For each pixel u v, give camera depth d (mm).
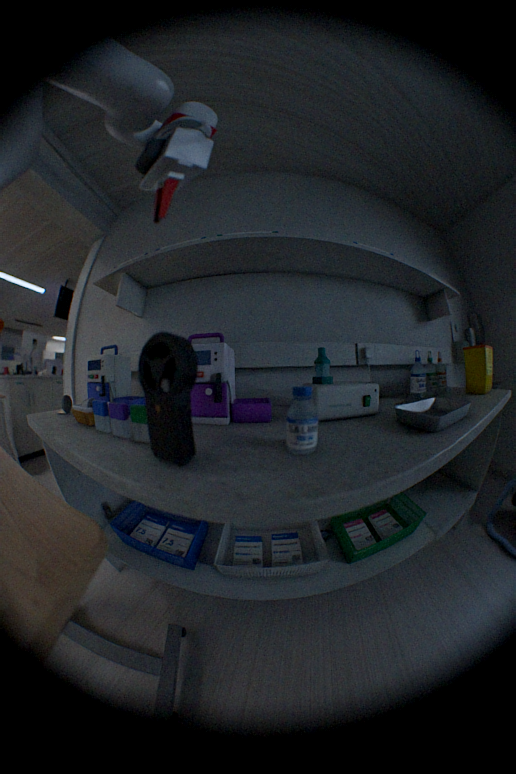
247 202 703
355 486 140
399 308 678
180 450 192
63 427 206
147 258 466
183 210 711
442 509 263
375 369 677
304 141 346
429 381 514
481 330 526
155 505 135
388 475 139
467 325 660
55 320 2159
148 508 563
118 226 725
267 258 583
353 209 692
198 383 423
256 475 190
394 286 656
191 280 698
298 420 241
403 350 626
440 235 675
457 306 666
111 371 448
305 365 633
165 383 692
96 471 137
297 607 182
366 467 172
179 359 190
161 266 544
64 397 296
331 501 132
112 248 719
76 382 705
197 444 286
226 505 134
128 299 566
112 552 196
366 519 491
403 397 585
